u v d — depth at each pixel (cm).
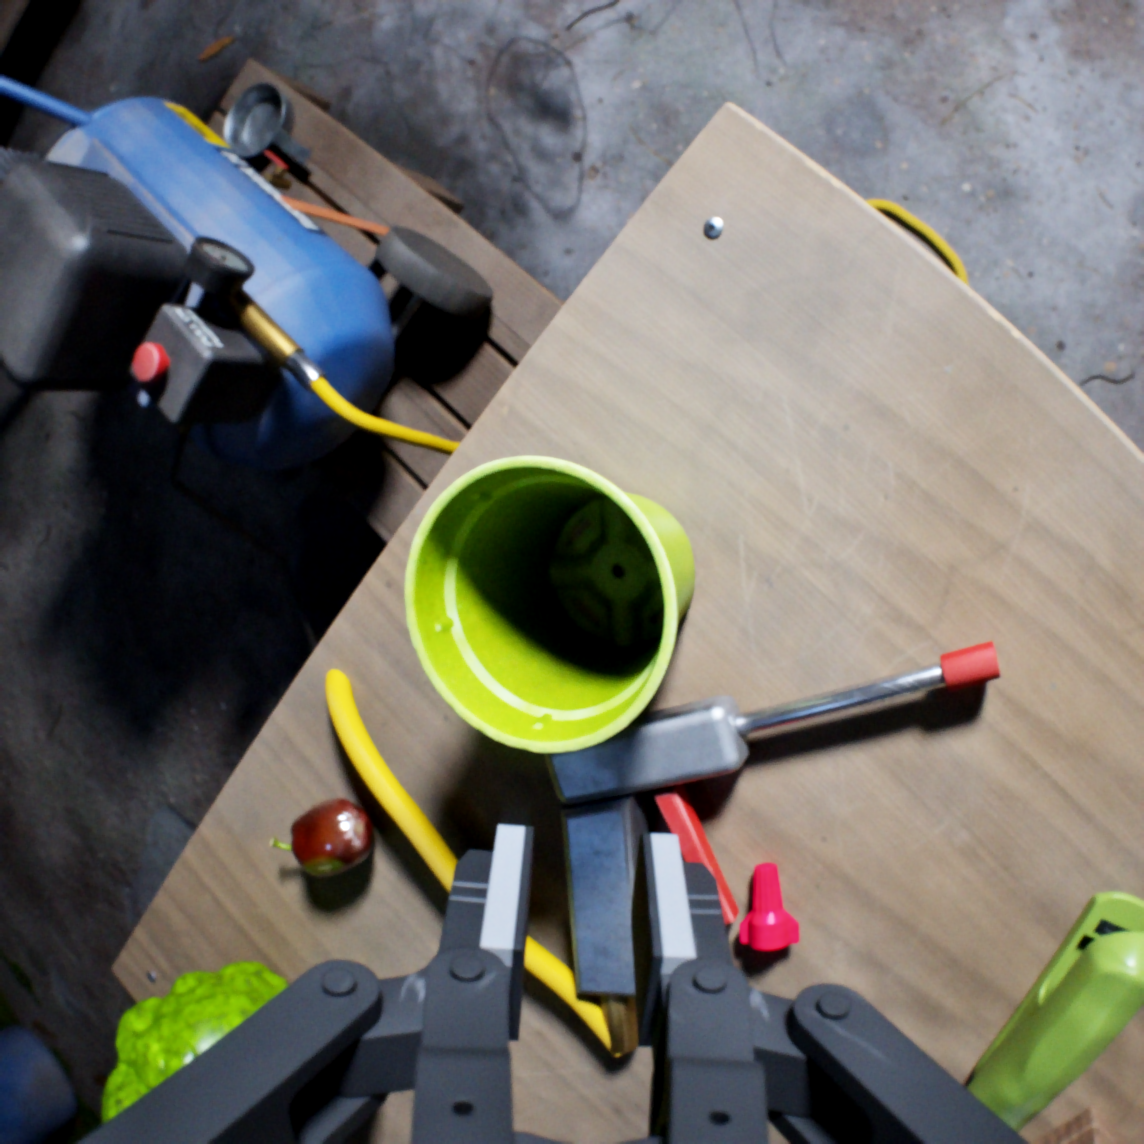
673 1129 9.5
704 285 33.2
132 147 86.5
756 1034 12.2
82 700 174.8
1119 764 29.4
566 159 116.2
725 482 34.1
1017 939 31.7
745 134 31.5
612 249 34.3
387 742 42.2
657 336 34.2
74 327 69.4
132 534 160.2
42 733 183.9
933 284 29.8
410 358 114.1
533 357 36.4
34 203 65.9
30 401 169.4
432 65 121.7
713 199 32.4
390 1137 47.5
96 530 164.7
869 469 31.8
